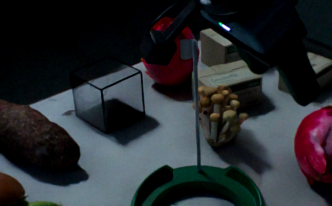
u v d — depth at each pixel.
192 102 1.002
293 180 0.816
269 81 1.049
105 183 0.831
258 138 0.905
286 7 0.543
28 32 3.188
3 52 2.996
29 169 0.865
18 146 0.856
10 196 0.744
